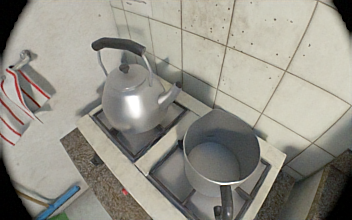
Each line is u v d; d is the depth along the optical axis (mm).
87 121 471
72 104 735
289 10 257
